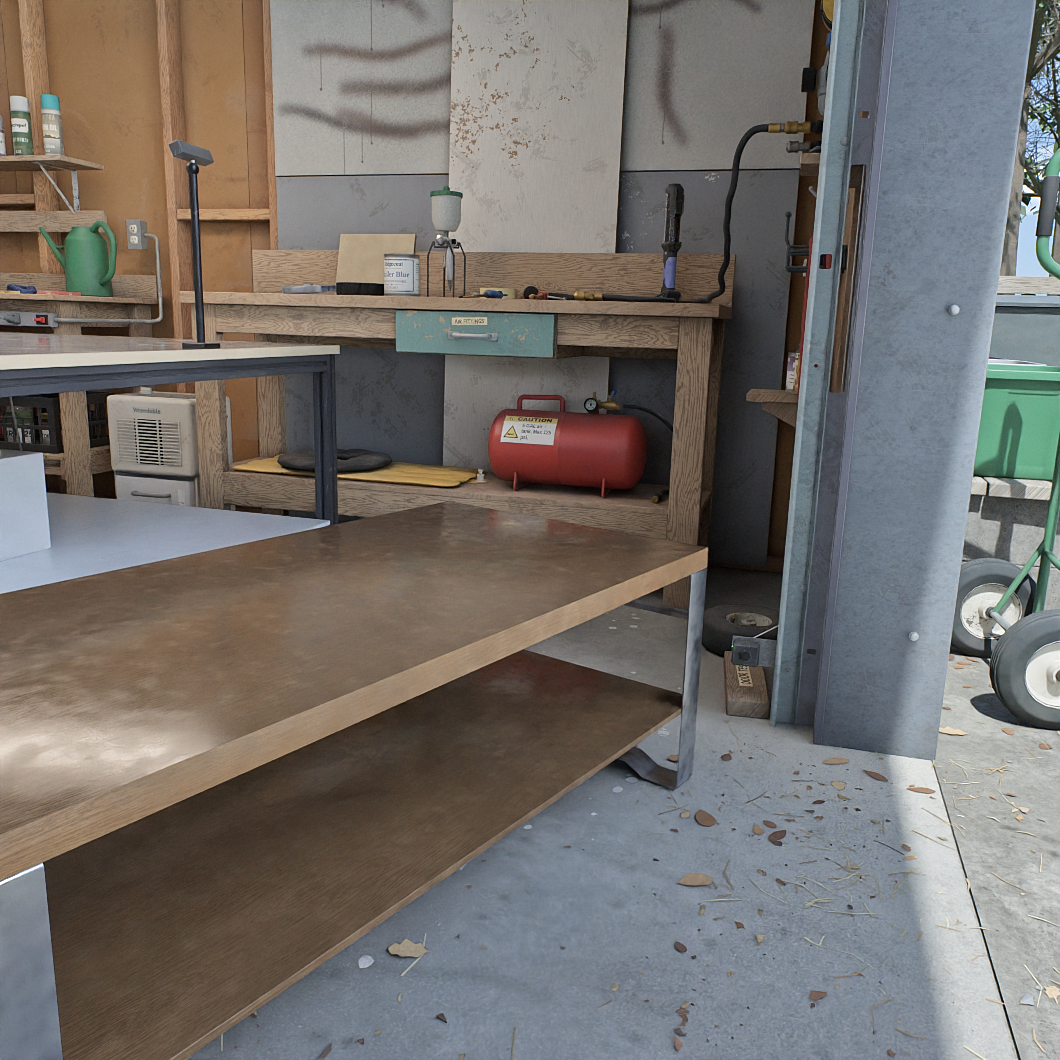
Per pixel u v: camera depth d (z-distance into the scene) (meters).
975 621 2.369
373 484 2.904
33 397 3.297
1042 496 2.461
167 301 3.684
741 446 3.081
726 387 3.056
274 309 2.870
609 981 1.168
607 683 1.710
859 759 1.794
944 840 1.517
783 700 1.938
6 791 0.722
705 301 2.482
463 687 1.671
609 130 2.953
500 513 1.823
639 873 1.400
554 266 2.995
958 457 1.674
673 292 2.757
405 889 1.075
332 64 3.201
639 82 2.939
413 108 3.155
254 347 2.231
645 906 1.321
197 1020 0.867
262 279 3.289
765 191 2.903
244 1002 0.891
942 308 1.632
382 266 3.128
